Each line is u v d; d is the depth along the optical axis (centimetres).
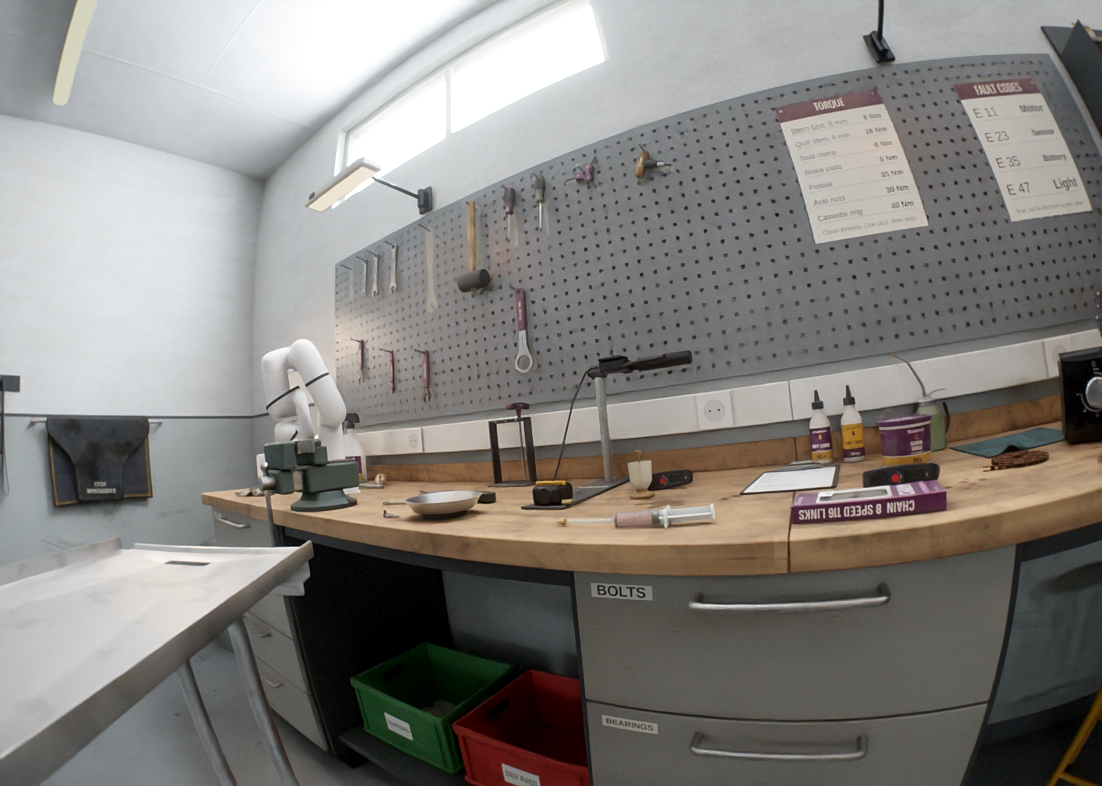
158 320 193.5
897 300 84.2
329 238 201.4
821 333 94.0
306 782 90.2
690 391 111.9
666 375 113.8
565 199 131.2
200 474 206.0
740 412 100.1
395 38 167.3
